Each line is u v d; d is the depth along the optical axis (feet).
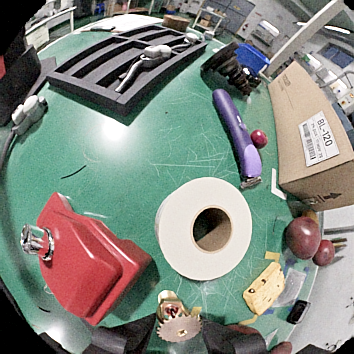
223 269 0.306
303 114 0.648
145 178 0.446
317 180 0.518
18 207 0.178
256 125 0.807
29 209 0.213
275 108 0.980
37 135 0.283
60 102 0.358
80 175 0.353
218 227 0.419
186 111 0.605
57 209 0.238
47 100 0.321
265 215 0.610
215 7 10.396
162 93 0.586
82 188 0.346
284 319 0.449
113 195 0.386
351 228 2.752
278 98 0.970
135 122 0.489
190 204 0.329
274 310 0.454
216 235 0.407
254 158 0.550
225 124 0.681
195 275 0.276
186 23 0.918
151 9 6.562
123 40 0.550
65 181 0.321
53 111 0.336
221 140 0.633
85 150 0.380
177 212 0.311
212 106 0.689
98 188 0.371
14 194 0.175
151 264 0.364
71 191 0.324
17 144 0.211
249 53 0.947
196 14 12.020
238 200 0.389
